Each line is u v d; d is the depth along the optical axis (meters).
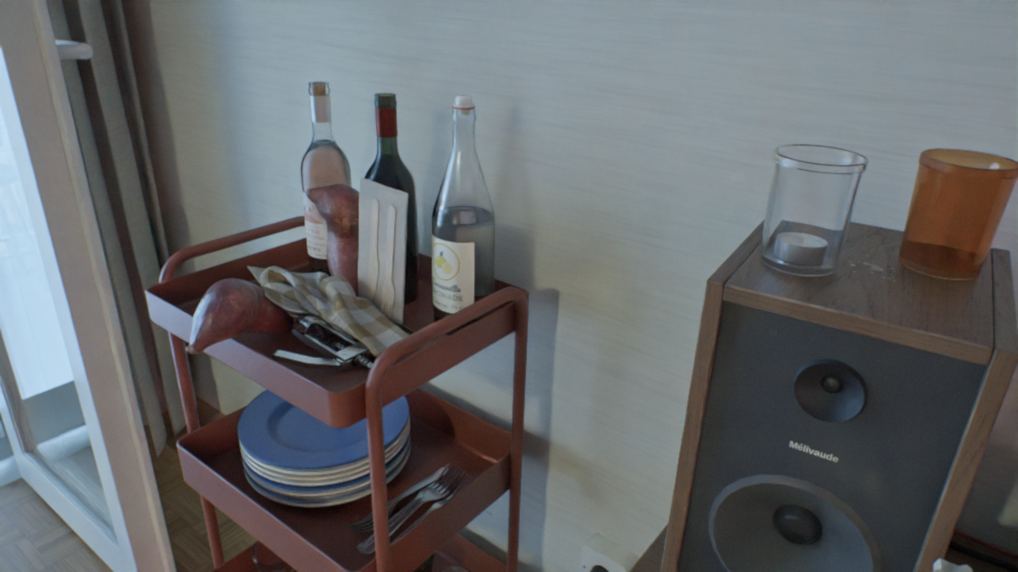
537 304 1.047
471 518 1.025
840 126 0.716
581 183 0.931
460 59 0.991
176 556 1.492
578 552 1.164
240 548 1.517
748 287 0.516
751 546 0.613
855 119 0.706
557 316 1.030
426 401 1.218
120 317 1.642
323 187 1.018
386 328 0.921
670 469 0.990
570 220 0.961
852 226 0.652
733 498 0.591
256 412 1.107
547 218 0.985
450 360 0.876
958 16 0.628
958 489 0.483
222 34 1.321
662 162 0.850
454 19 0.975
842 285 0.525
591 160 0.911
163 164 1.622
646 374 0.964
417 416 1.248
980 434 0.463
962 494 0.482
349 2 1.090
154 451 1.807
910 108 0.673
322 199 1.012
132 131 1.592
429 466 1.138
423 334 0.796
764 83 0.749
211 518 1.167
